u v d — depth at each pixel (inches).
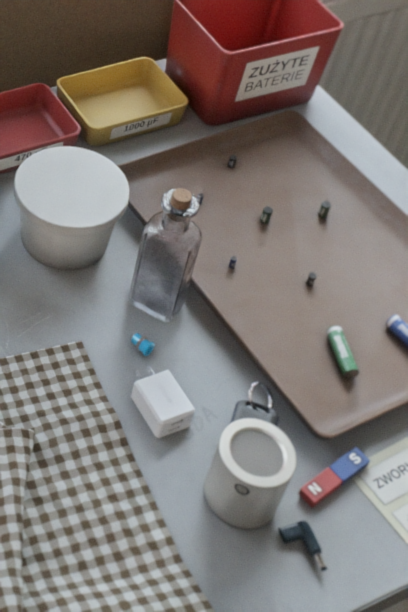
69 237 38.68
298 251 41.63
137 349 37.59
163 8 57.81
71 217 38.33
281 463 31.95
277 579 31.87
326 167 45.34
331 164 45.31
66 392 36.12
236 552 32.40
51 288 39.60
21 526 31.53
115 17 56.62
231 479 31.68
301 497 33.92
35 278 39.92
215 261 40.94
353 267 41.19
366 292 40.28
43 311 38.77
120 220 42.47
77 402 35.81
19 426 35.01
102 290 39.70
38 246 39.78
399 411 36.60
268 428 32.69
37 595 30.47
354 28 59.90
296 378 37.12
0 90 56.41
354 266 41.23
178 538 32.60
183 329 38.58
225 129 47.06
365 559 32.54
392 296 40.22
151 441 35.04
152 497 33.46
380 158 46.27
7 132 45.73
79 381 36.49
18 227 41.81
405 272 41.18
